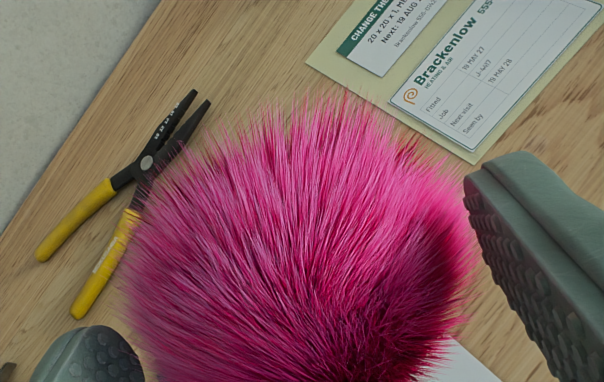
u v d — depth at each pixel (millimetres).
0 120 389
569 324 52
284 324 87
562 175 226
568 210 63
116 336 117
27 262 399
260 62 331
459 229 107
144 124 371
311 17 319
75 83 410
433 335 102
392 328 91
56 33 379
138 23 416
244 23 347
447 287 96
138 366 121
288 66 319
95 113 403
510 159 80
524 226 66
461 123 254
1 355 386
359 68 292
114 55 418
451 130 255
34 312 380
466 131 251
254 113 323
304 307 84
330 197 88
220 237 91
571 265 56
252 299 86
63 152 411
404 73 277
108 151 384
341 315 82
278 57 325
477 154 247
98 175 383
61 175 405
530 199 69
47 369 98
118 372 113
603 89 227
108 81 405
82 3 379
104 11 393
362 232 85
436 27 274
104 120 395
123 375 114
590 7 237
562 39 240
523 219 67
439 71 266
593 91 229
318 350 84
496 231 73
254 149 92
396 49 282
